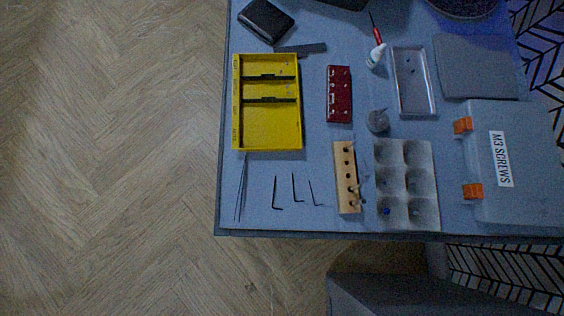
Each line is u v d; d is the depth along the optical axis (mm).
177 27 1564
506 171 559
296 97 627
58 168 1347
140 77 1479
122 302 1185
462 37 679
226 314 1170
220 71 1486
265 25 685
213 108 1428
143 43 1537
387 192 574
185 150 1368
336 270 1214
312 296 1186
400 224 546
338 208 575
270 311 1172
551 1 745
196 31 1556
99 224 1274
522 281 804
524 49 818
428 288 947
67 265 1226
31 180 1331
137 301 1185
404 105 640
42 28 1569
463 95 640
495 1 713
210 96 1446
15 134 1396
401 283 1014
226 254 1235
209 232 1261
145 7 1603
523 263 803
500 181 554
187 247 1244
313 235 573
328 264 1221
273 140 619
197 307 1178
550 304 723
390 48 674
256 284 1201
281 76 642
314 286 1197
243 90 653
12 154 1367
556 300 708
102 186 1322
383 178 595
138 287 1200
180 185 1321
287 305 1178
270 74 632
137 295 1192
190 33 1553
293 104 642
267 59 675
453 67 657
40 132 1398
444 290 924
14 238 1259
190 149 1369
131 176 1334
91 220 1279
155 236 1258
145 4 1609
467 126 582
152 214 1285
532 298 772
